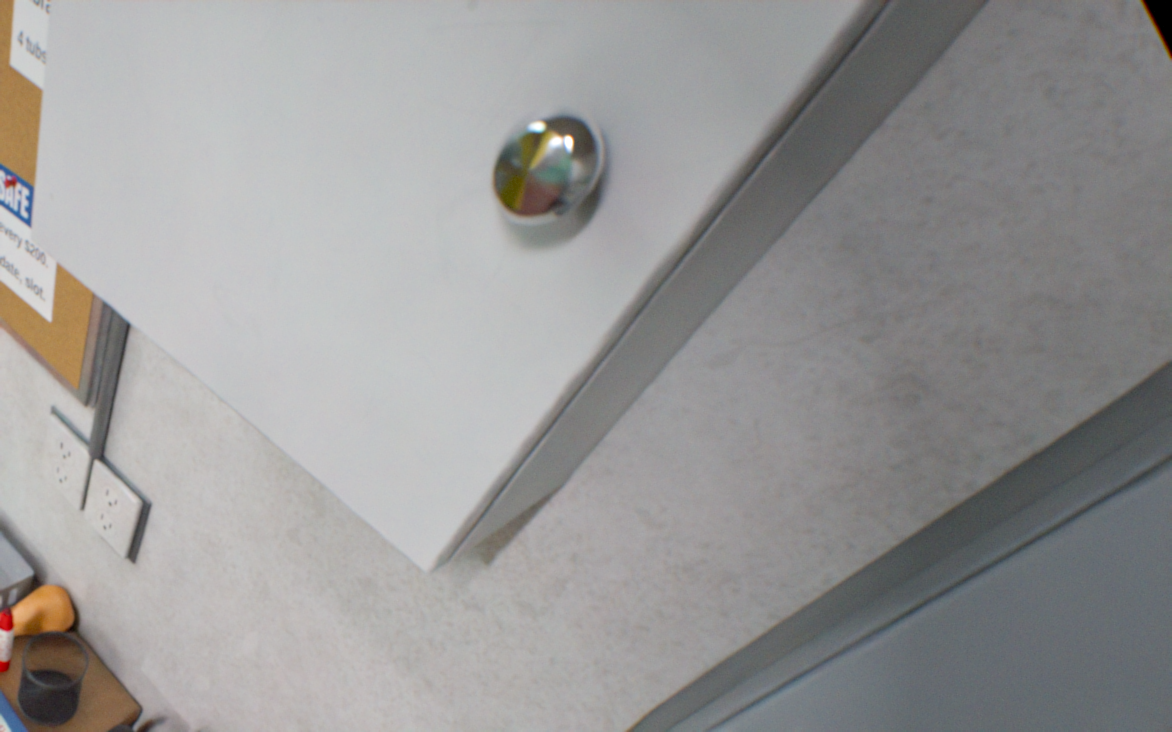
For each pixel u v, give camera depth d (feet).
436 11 0.903
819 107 0.761
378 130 1.013
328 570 2.103
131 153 1.388
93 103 1.413
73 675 3.268
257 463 2.156
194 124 1.249
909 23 0.751
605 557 1.484
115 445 2.685
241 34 1.116
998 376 1.001
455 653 1.869
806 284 1.105
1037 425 0.993
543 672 1.695
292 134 1.116
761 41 0.707
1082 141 0.880
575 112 0.767
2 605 3.442
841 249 1.064
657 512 1.378
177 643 2.887
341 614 2.131
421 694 2.011
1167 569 0.685
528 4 0.831
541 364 0.969
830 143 0.895
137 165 1.388
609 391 1.117
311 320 1.224
